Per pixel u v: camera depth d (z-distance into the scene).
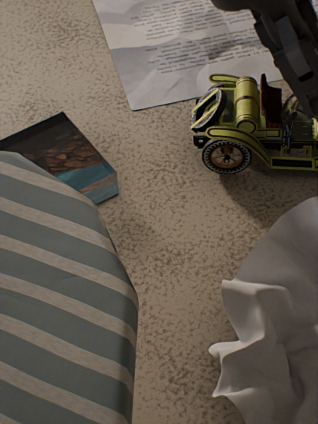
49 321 0.436
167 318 0.569
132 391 0.420
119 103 0.705
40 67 0.738
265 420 0.508
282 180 0.644
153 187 0.645
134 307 0.446
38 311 0.440
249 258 0.563
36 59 0.745
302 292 0.563
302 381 0.522
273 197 0.633
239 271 0.564
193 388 0.536
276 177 0.646
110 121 0.692
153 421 0.523
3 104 0.710
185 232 0.616
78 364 0.420
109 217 0.628
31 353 0.425
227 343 0.545
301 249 0.584
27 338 0.430
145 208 0.632
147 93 0.711
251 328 0.528
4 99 0.714
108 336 0.429
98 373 0.416
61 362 0.421
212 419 0.522
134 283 0.589
